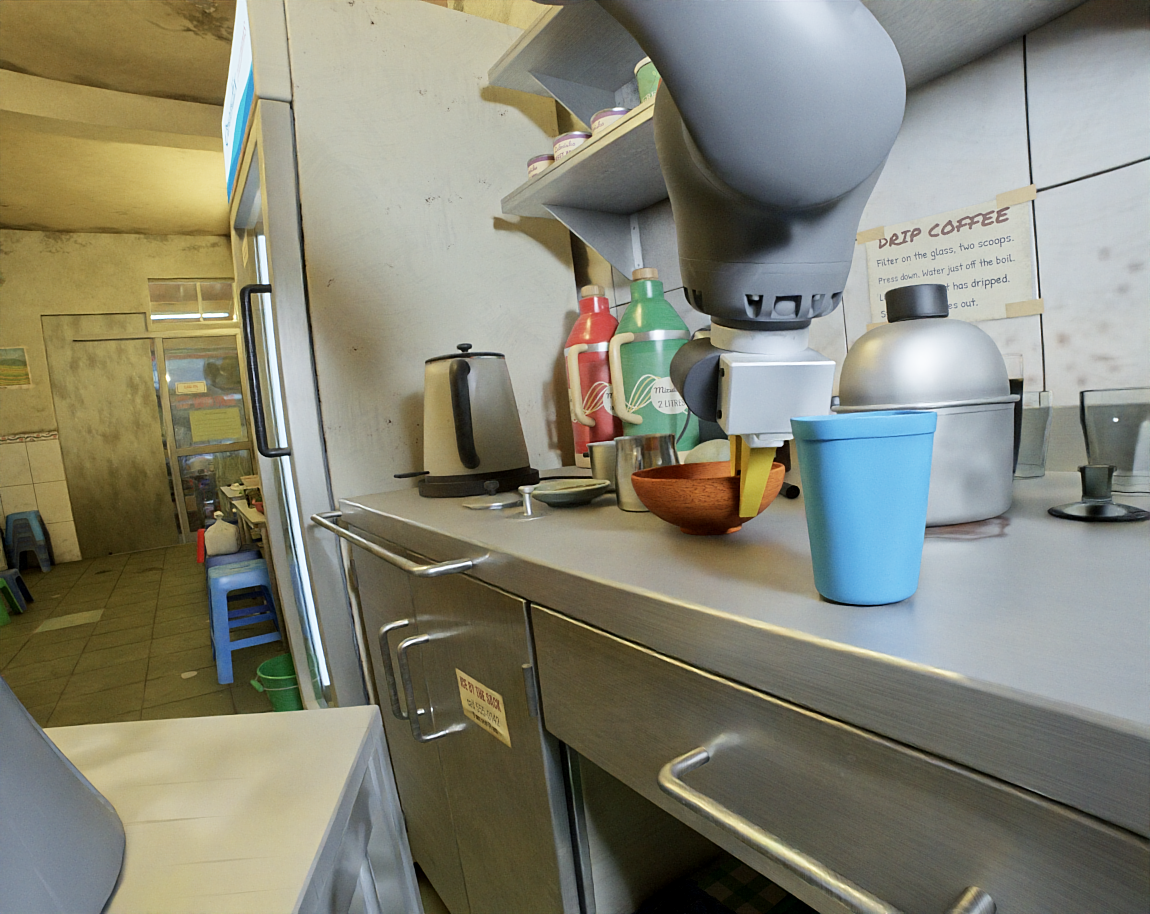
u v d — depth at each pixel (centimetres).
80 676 226.3
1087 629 22.1
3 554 429.1
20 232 460.0
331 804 25.8
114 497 512.5
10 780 18.7
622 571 39.0
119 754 30.8
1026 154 59.3
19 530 446.2
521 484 87.3
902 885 23.4
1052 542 34.7
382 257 103.6
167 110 308.8
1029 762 18.1
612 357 92.6
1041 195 58.8
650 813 57.0
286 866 21.7
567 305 124.4
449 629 64.4
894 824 23.4
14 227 453.1
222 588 217.4
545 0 30.3
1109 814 16.4
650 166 89.7
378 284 103.5
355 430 102.7
